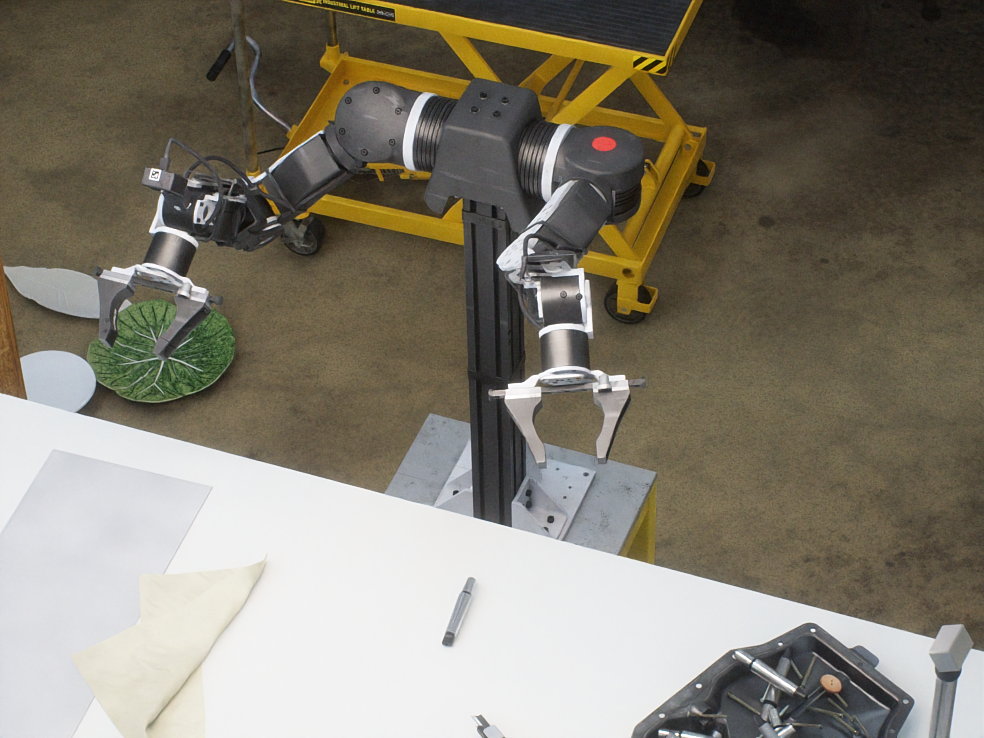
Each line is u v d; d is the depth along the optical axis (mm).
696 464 4945
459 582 3714
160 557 3754
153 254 3582
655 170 5218
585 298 3301
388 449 4989
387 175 5522
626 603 3681
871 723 3516
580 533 4188
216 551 3763
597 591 3697
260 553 3758
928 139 5563
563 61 5347
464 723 3545
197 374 5119
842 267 5302
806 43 5790
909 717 3536
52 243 5401
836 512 4856
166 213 3607
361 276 5314
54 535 3787
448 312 5238
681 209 5430
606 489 4251
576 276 3305
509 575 3720
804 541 4810
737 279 5285
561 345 3272
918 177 5482
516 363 3976
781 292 5256
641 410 5044
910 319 5196
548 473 4264
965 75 5704
